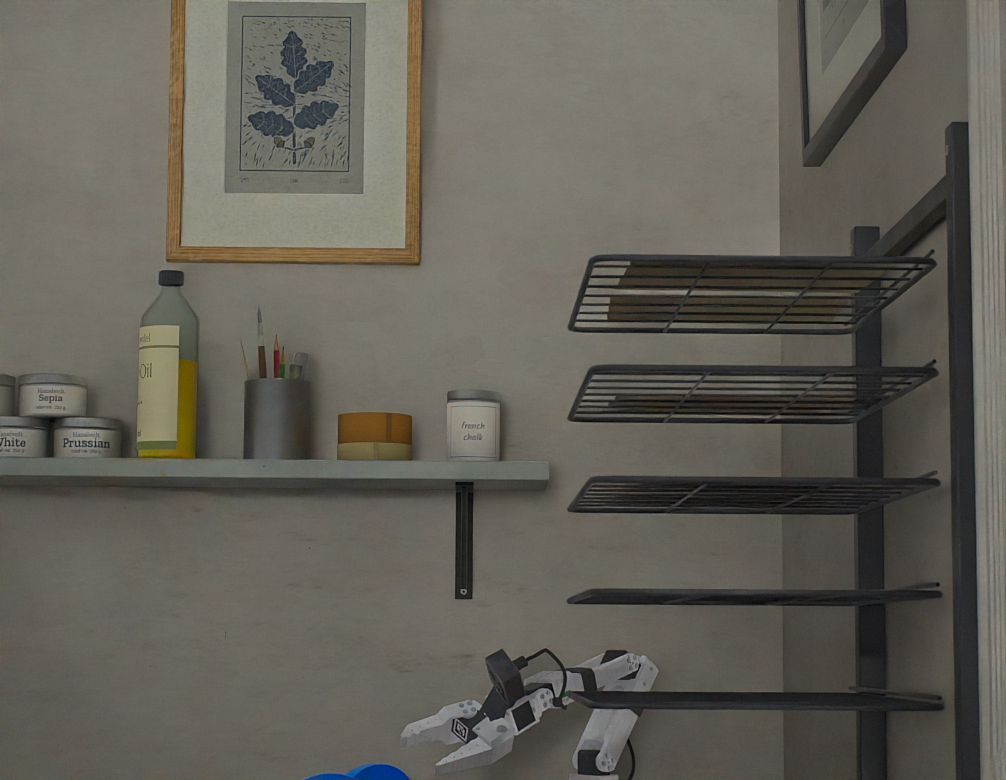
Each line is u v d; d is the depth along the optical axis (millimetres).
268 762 2747
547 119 2849
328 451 2795
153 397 2653
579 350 2814
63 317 2810
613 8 2868
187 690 2757
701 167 2844
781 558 2786
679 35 2865
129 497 2784
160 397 2651
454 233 2830
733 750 2757
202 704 2755
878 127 2152
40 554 2774
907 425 1997
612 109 2852
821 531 2478
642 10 2868
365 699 2758
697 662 2769
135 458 2622
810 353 2570
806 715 2575
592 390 2808
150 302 2814
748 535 2789
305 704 2757
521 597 2776
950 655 1810
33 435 2672
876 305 1968
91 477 2632
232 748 2749
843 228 2350
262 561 2777
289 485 2741
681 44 2863
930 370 1712
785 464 2765
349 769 2748
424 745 2752
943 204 1774
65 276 2817
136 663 2760
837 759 2357
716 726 2760
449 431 2695
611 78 2857
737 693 2024
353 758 2749
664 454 2800
